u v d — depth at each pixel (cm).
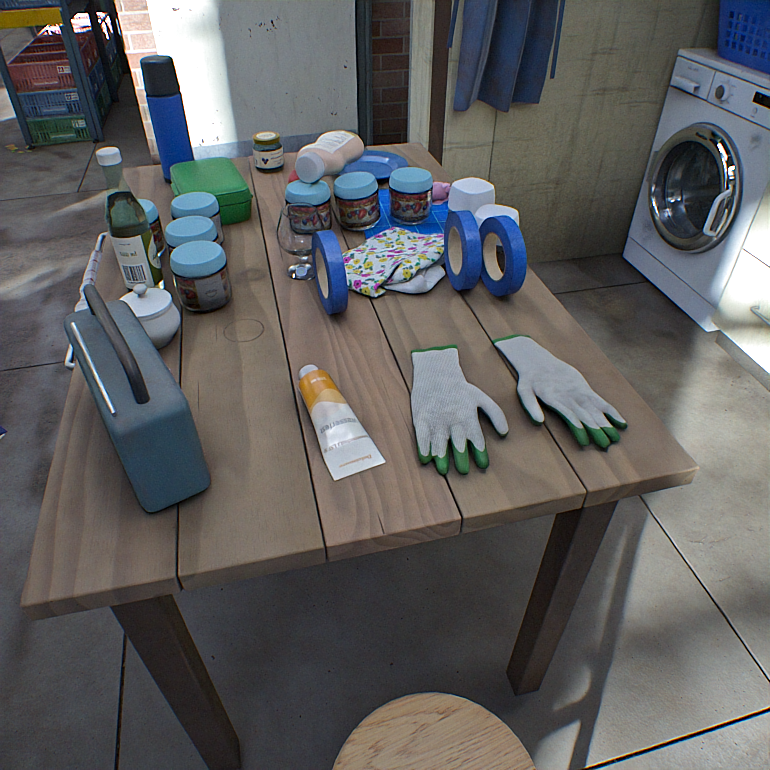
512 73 194.5
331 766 111.5
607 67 211.1
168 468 62.1
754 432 180.3
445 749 74.1
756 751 112.9
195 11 260.9
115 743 114.1
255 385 82.7
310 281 103.9
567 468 71.3
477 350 89.0
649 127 230.4
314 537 63.7
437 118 208.7
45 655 127.1
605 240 260.5
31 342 214.3
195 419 77.5
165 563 61.1
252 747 113.9
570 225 251.1
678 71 209.0
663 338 217.4
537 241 252.2
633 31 204.9
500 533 152.4
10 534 151.0
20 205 306.2
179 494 65.0
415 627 133.0
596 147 230.6
